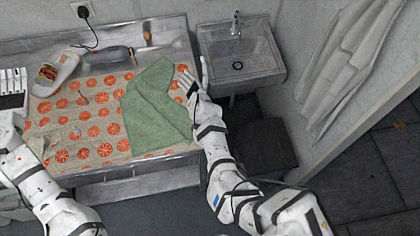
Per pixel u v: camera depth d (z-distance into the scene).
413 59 0.804
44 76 1.335
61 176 1.224
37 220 2.005
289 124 1.757
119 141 1.283
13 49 1.467
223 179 0.892
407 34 0.809
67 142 1.281
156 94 1.359
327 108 1.155
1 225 1.863
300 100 1.438
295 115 1.648
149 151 1.260
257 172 1.623
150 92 1.371
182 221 2.000
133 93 1.365
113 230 1.976
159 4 1.420
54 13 1.351
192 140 1.282
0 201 1.404
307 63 1.273
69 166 1.234
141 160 1.246
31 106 1.360
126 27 1.484
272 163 1.636
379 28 0.829
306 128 1.381
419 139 2.260
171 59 1.477
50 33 1.436
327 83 1.172
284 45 1.629
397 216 2.012
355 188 2.097
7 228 1.983
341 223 1.993
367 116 1.031
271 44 1.579
